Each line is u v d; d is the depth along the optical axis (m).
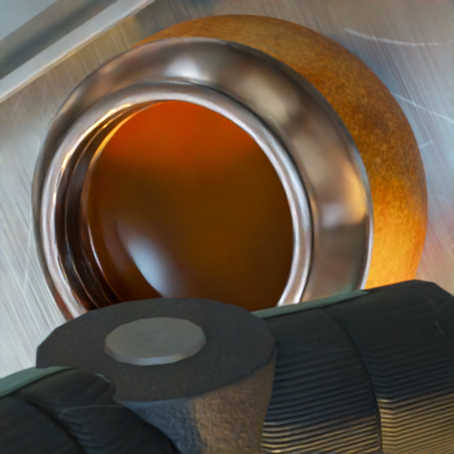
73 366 0.070
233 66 0.162
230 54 0.163
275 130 0.158
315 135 0.160
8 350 0.286
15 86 0.242
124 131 0.182
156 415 0.065
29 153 0.268
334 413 0.073
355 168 0.162
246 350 0.072
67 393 0.064
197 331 0.075
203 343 0.073
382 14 0.225
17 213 0.274
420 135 0.229
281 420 0.072
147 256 0.186
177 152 0.179
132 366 0.070
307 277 0.160
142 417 0.065
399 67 0.227
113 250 0.189
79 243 0.184
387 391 0.076
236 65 0.162
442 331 0.080
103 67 0.173
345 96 0.171
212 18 0.184
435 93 0.225
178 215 0.182
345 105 0.170
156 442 0.064
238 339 0.074
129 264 0.188
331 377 0.074
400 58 0.226
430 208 0.232
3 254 0.279
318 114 0.161
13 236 0.276
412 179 0.181
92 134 0.171
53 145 0.175
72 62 0.257
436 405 0.077
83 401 0.064
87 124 0.167
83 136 0.169
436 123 0.227
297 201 0.157
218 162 0.177
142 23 0.247
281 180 0.158
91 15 0.231
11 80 0.242
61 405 0.063
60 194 0.174
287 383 0.073
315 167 0.159
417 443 0.077
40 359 0.071
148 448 0.063
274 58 0.166
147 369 0.069
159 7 0.244
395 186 0.175
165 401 0.065
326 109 0.162
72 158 0.172
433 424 0.077
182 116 0.177
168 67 0.164
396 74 0.227
